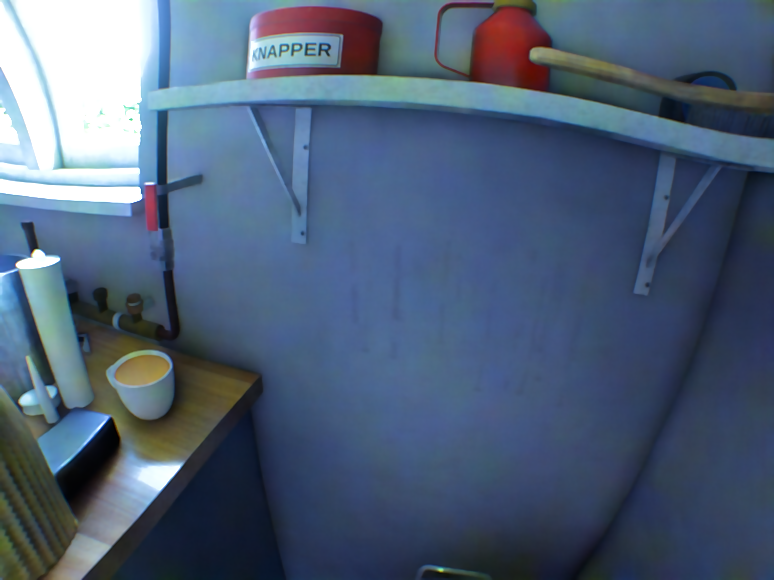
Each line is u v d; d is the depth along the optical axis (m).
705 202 0.438
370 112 0.492
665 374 0.529
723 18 0.366
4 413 0.275
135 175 0.662
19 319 0.485
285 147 0.529
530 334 0.552
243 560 0.695
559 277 0.517
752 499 0.335
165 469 0.448
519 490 0.653
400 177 0.515
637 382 0.543
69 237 0.678
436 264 0.545
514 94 0.276
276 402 0.688
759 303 0.372
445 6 0.337
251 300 0.625
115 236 0.646
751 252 0.396
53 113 0.713
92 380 0.576
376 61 0.381
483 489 0.667
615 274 0.499
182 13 0.481
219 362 0.685
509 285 0.535
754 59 0.373
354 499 0.739
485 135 0.475
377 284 0.572
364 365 0.622
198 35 0.490
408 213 0.529
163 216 0.502
